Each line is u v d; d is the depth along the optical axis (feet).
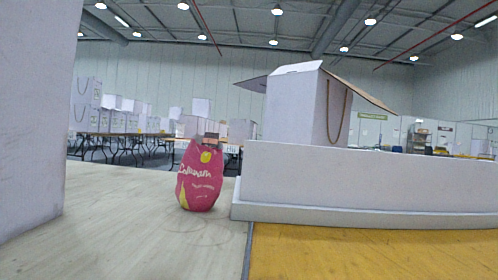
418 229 1.405
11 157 0.807
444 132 38.392
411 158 1.441
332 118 3.448
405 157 1.439
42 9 0.862
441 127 38.362
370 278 0.853
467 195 1.468
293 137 3.280
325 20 53.769
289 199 1.415
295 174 1.413
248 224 1.315
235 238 1.123
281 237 1.181
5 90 0.749
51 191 1.047
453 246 1.158
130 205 1.421
